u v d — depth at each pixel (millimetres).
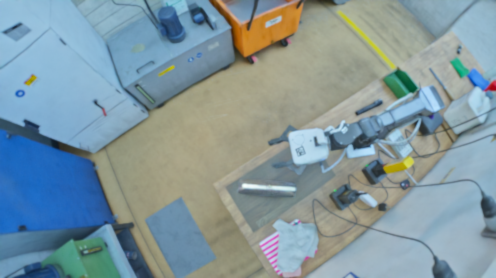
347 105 1000
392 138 922
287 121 1917
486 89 913
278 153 939
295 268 795
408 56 2119
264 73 2050
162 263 1610
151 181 1789
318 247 838
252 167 928
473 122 801
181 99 1989
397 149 912
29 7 573
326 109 1944
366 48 2135
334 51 2119
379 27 2227
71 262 977
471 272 279
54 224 977
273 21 1636
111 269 1205
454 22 1669
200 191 1765
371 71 2055
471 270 283
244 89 2006
